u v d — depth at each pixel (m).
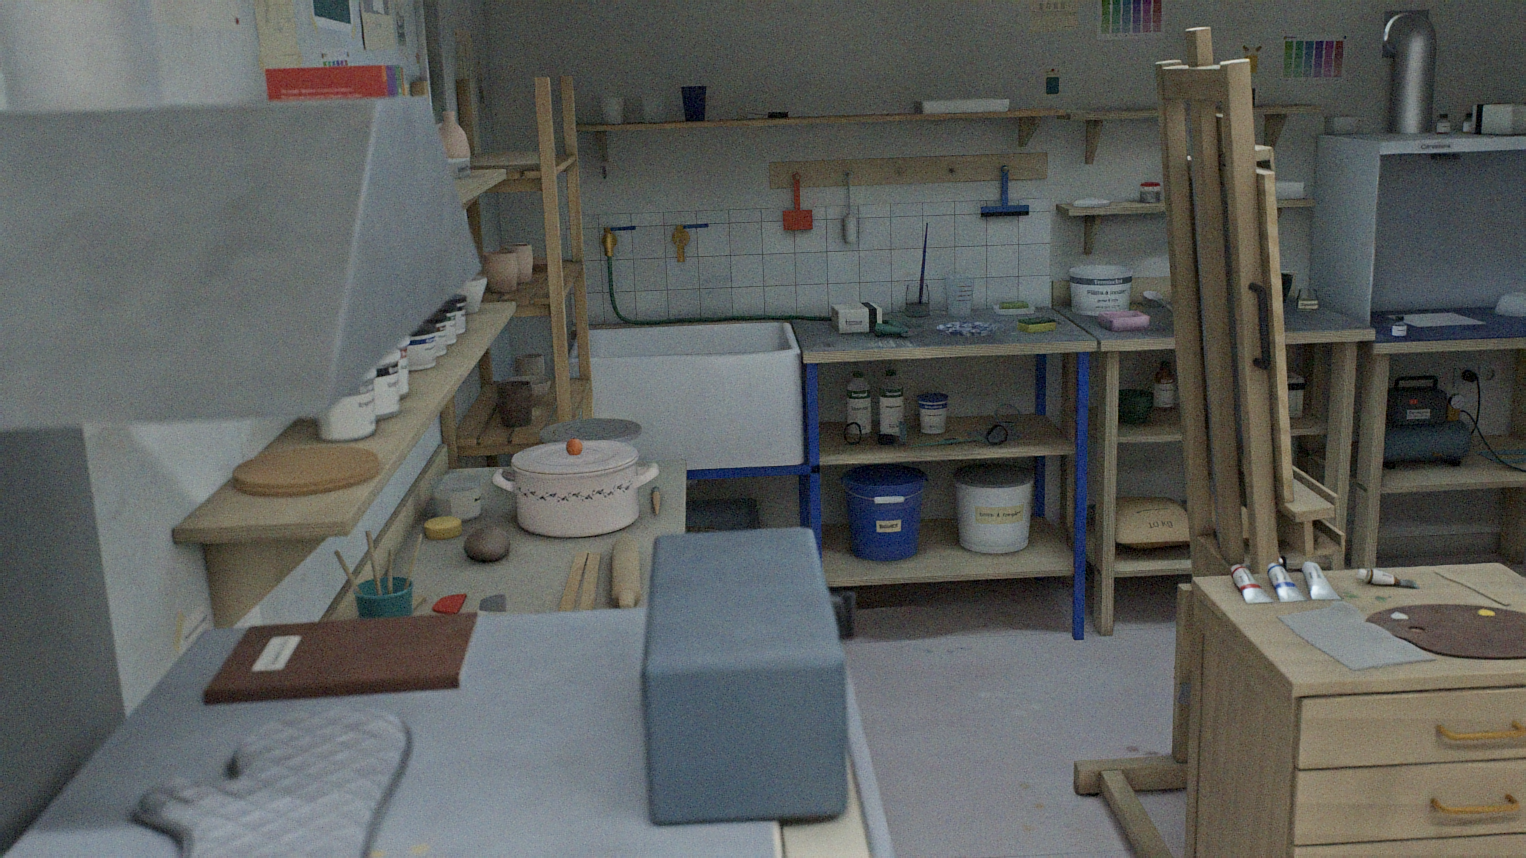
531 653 1.355
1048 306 4.716
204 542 1.718
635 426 3.253
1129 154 4.633
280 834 0.995
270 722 1.227
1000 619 4.570
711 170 4.577
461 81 3.829
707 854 1.000
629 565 2.564
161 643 1.669
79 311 0.846
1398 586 2.477
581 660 1.335
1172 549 4.543
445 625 1.397
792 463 4.202
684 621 1.083
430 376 2.520
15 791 1.242
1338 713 2.123
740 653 1.021
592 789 1.096
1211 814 2.531
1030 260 4.677
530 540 2.868
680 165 4.568
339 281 0.863
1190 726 2.612
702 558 1.220
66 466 1.366
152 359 0.824
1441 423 4.524
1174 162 3.024
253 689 1.266
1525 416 4.786
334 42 2.584
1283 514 2.824
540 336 4.671
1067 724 3.841
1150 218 4.684
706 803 1.030
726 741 1.019
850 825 1.046
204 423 1.841
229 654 1.375
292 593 2.187
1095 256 4.704
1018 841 3.278
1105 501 4.308
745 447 4.184
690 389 4.136
